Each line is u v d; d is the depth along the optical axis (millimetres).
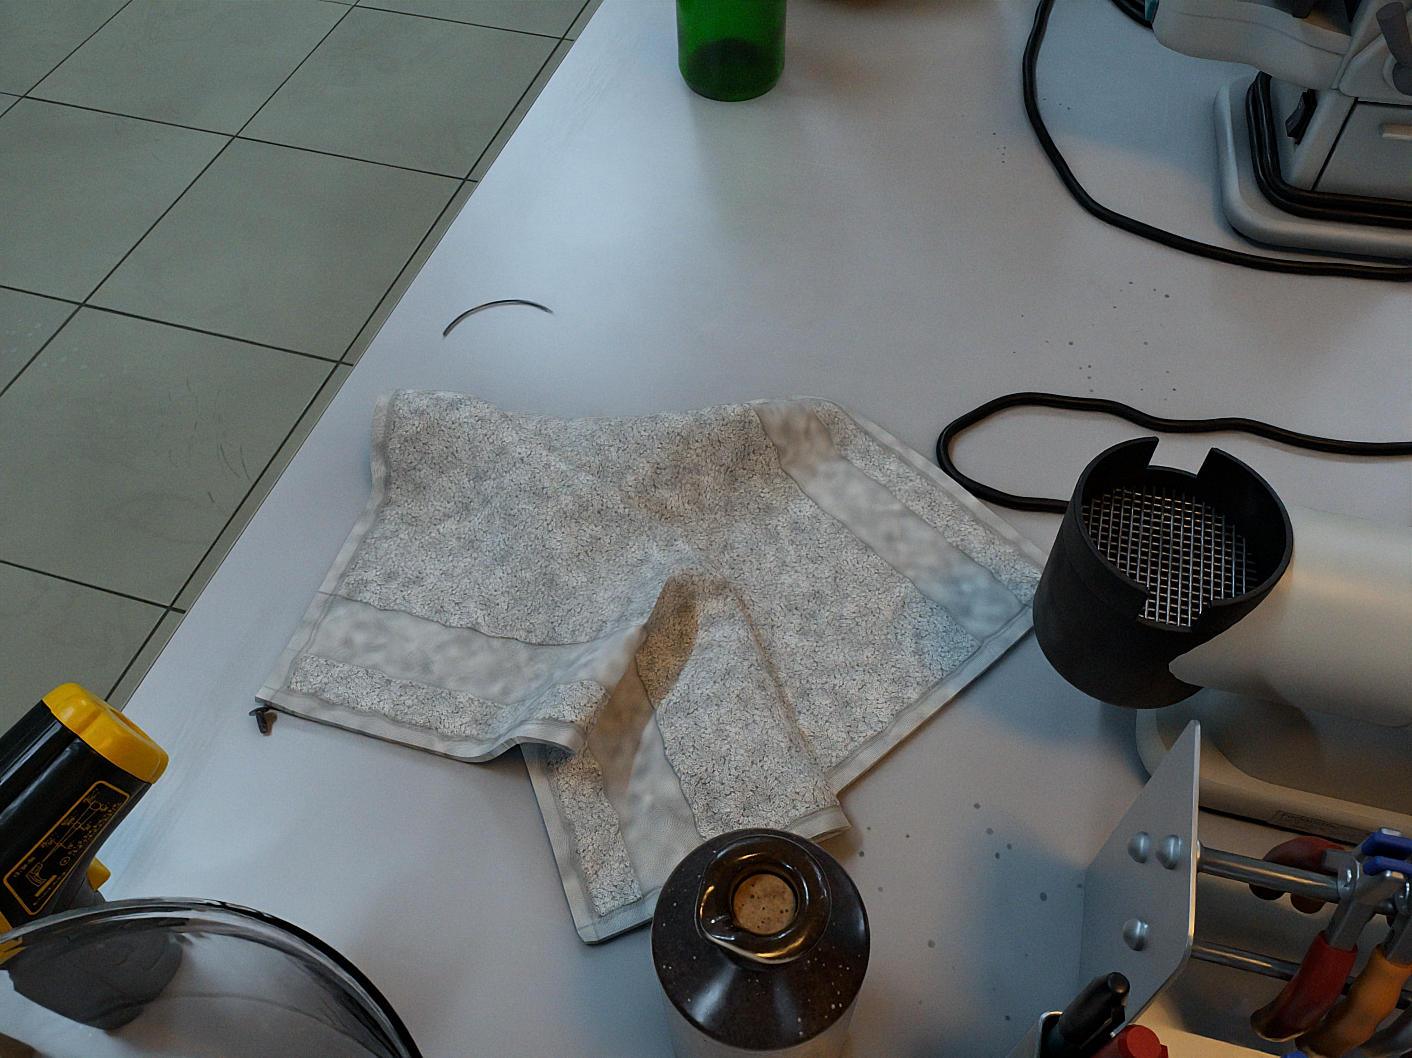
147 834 510
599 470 600
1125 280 711
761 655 539
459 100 2136
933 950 474
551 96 837
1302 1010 365
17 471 1623
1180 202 754
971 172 776
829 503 607
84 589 1503
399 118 2105
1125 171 774
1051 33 874
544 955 476
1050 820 507
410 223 1929
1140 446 453
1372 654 414
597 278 720
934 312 697
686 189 771
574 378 670
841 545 591
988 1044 453
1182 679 449
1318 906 420
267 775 525
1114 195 760
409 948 478
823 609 568
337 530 607
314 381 1717
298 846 505
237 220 1941
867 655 552
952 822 507
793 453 615
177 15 2326
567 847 499
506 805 515
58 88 2181
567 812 508
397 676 550
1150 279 711
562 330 693
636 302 707
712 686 522
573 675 510
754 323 694
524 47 2237
